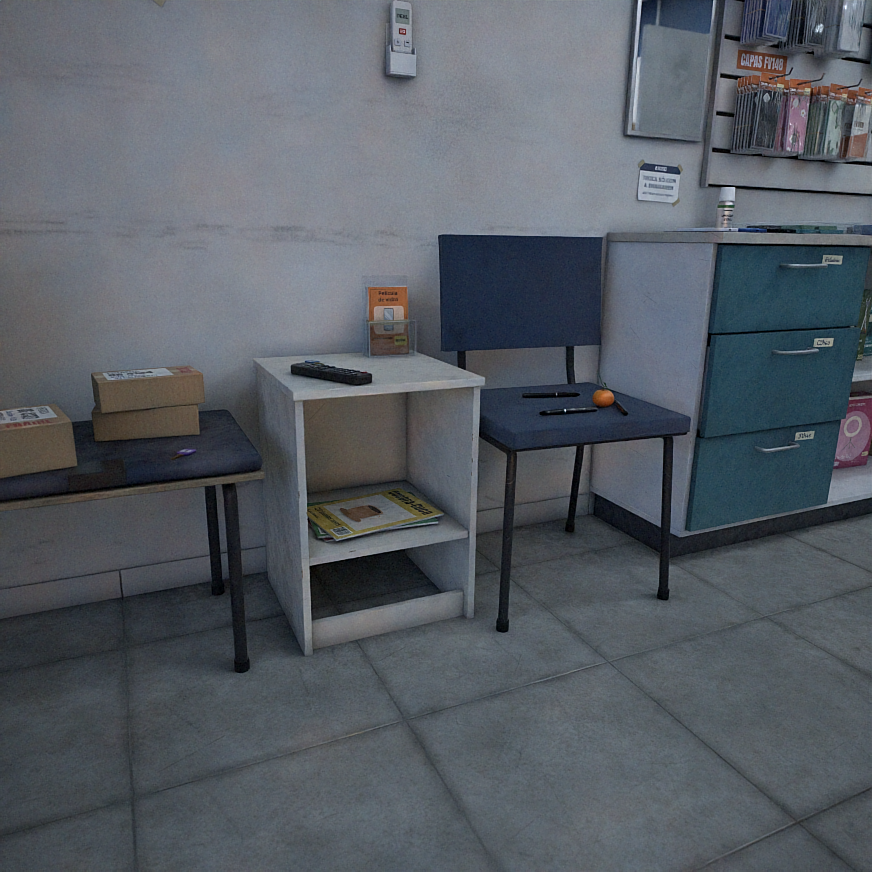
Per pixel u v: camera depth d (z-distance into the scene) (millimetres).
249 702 1296
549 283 1796
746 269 1695
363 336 1768
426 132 1708
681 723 1259
